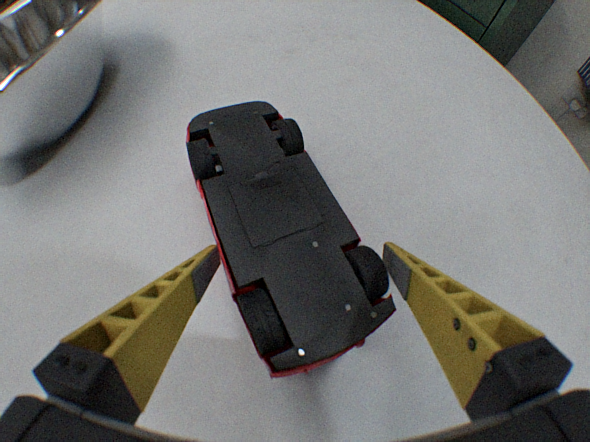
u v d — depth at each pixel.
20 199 0.168
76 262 0.159
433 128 0.236
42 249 0.157
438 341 0.072
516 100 0.289
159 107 0.214
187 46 0.249
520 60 0.657
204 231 0.179
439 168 0.219
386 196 0.202
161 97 0.218
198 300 0.104
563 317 0.179
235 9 0.285
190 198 0.186
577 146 0.625
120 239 0.169
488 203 0.213
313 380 0.151
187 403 0.137
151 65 0.234
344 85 0.243
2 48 0.150
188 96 0.220
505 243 0.200
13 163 0.179
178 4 0.288
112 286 0.157
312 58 0.254
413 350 0.163
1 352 0.119
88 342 0.055
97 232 0.169
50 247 0.159
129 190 0.183
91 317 0.147
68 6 0.174
